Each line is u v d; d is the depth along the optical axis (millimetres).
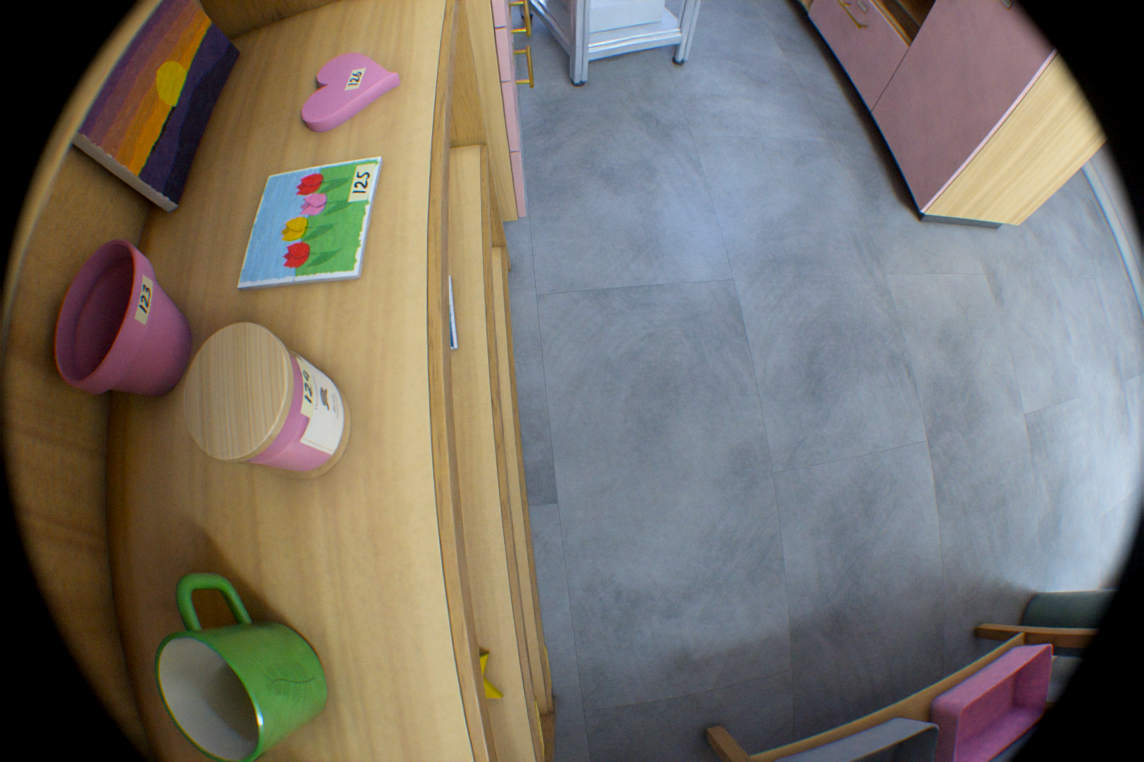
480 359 692
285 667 230
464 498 642
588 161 1336
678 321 1210
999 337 1230
